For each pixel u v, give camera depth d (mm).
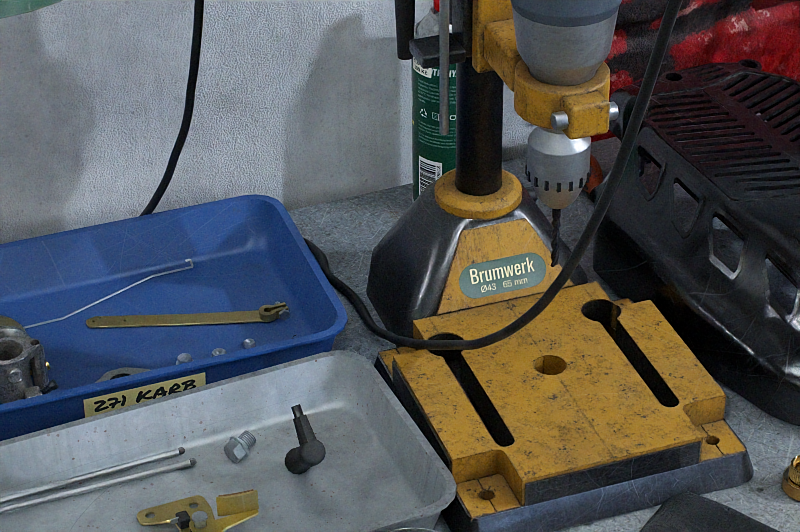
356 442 1339
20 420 1326
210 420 1338
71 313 1468
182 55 1501
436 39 1295
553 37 1158
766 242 1370
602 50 1175
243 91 1540
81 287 1502
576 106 1171
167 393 1360
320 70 1558
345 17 1540
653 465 1269
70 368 1413
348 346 1437
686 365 1339
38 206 1523
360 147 1615
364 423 1353
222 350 1418
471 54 1291
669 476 1279
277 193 1607
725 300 1382
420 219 1420
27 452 1288
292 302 1480
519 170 1647
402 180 1651
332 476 1308
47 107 1479
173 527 1267
